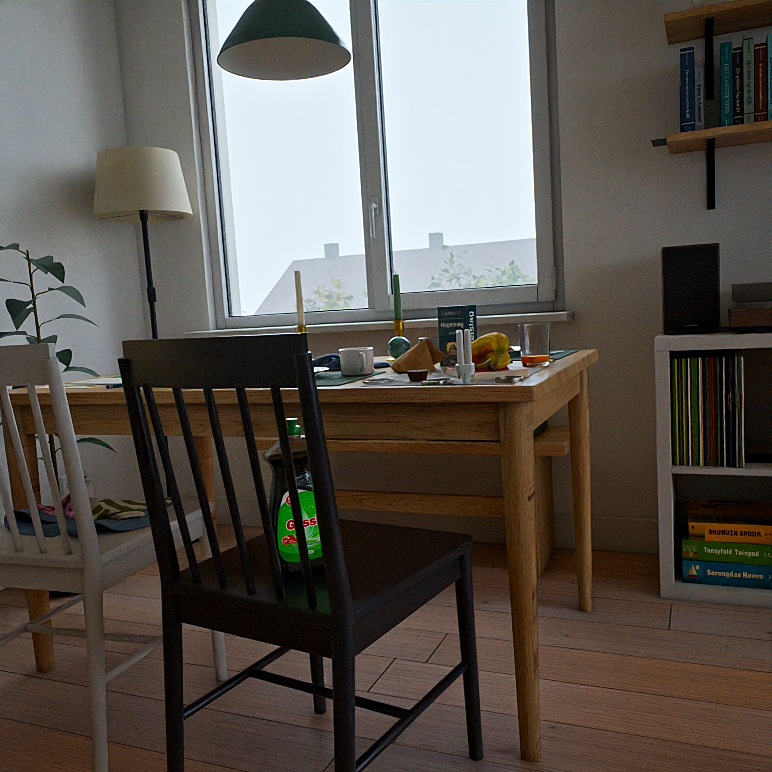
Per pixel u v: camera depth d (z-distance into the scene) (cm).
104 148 316.6
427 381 149.5
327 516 109.0
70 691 189.4
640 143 248.3
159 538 130.3
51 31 291.8
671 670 181.3
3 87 271.5
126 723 172.7
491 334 156.0
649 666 183.9
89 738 167.4
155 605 242.9
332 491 109.0
